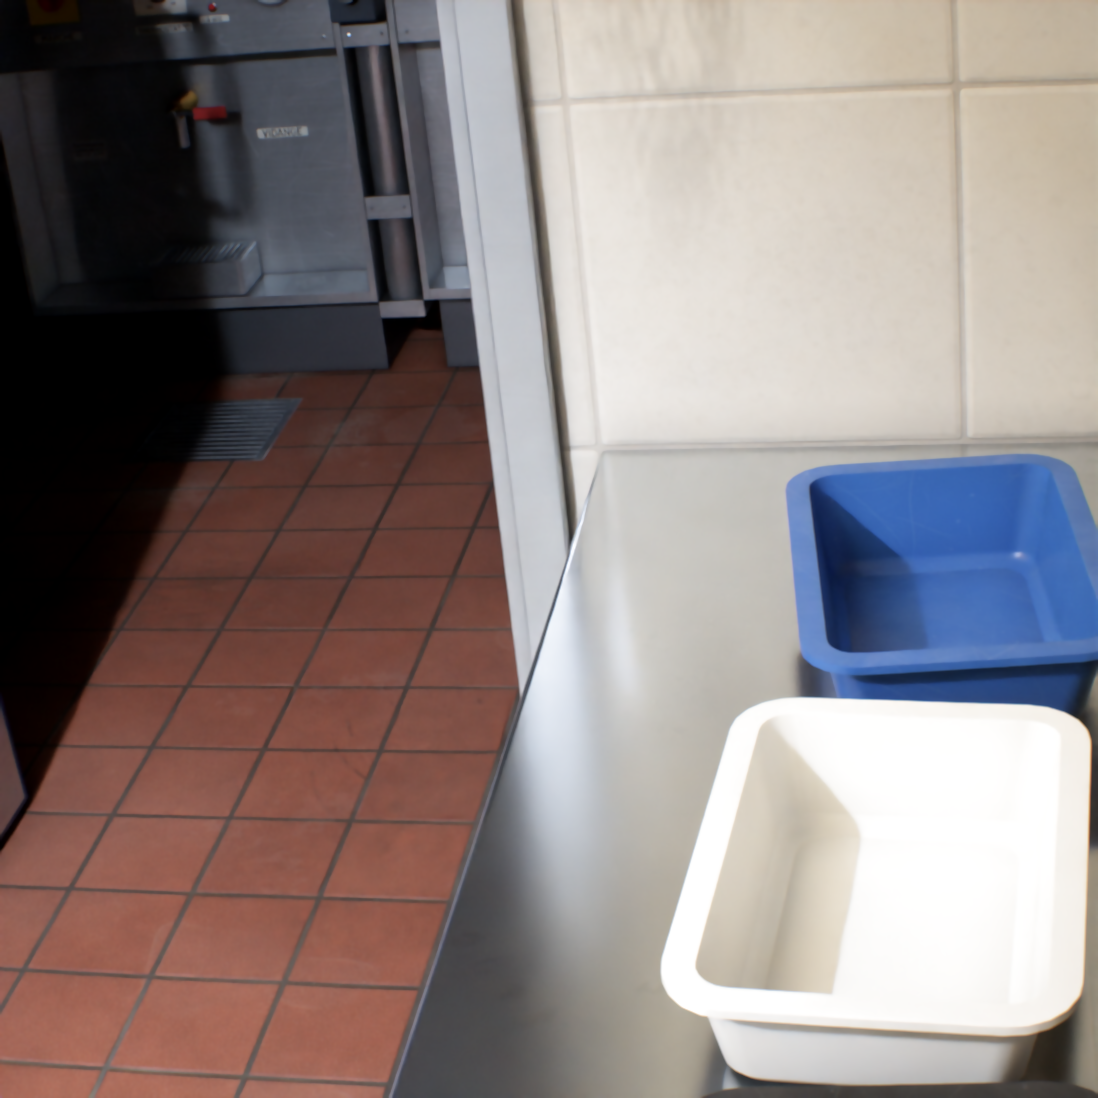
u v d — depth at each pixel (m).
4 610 3.024
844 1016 0.653
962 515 1.000
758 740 0.805
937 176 1.066
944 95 1.045
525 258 1.112
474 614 2.875
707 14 1.046
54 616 2.992
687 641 0.972
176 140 3.544
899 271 1.093
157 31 3.414
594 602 1.014
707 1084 0.703
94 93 3.604
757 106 1.065
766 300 1.114
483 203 1.102
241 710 2.707
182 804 2.522
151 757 2.625
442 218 3.610
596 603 1.013
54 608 3.014
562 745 0.903
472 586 2.948
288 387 3.674
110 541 3.194
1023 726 0.794
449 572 2.992
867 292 1.102
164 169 3.651
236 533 3.174
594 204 1.104
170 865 2.409
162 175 3.657
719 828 0.752
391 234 3.530
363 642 2.836
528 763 0.893
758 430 1.150
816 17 1.038
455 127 1.093
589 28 1.060
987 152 1.055
